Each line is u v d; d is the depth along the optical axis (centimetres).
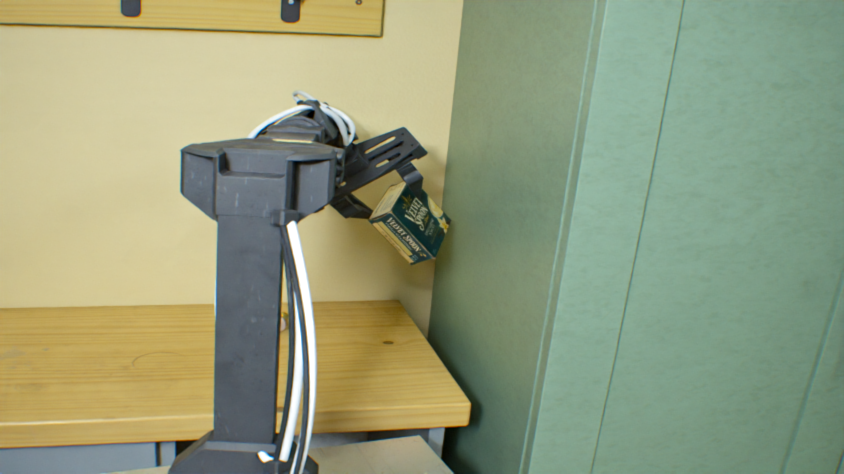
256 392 64.6
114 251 123.3
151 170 119.9
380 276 133.2
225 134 120.1
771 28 84.8
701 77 85.4
